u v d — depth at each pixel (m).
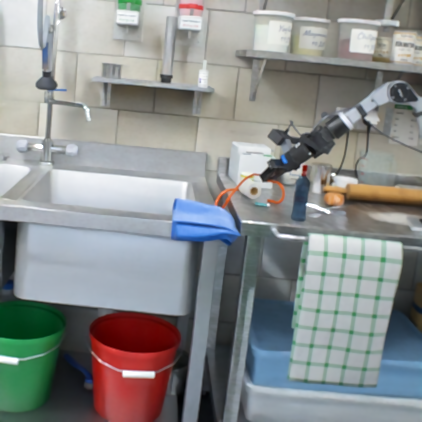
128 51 2.261
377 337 1.553
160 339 1.982
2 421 1.782
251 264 1.653
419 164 2.257
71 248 1.709
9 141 2.302
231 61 2.245
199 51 2.246
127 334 2.017
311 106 2.251
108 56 2.267
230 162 2.209
